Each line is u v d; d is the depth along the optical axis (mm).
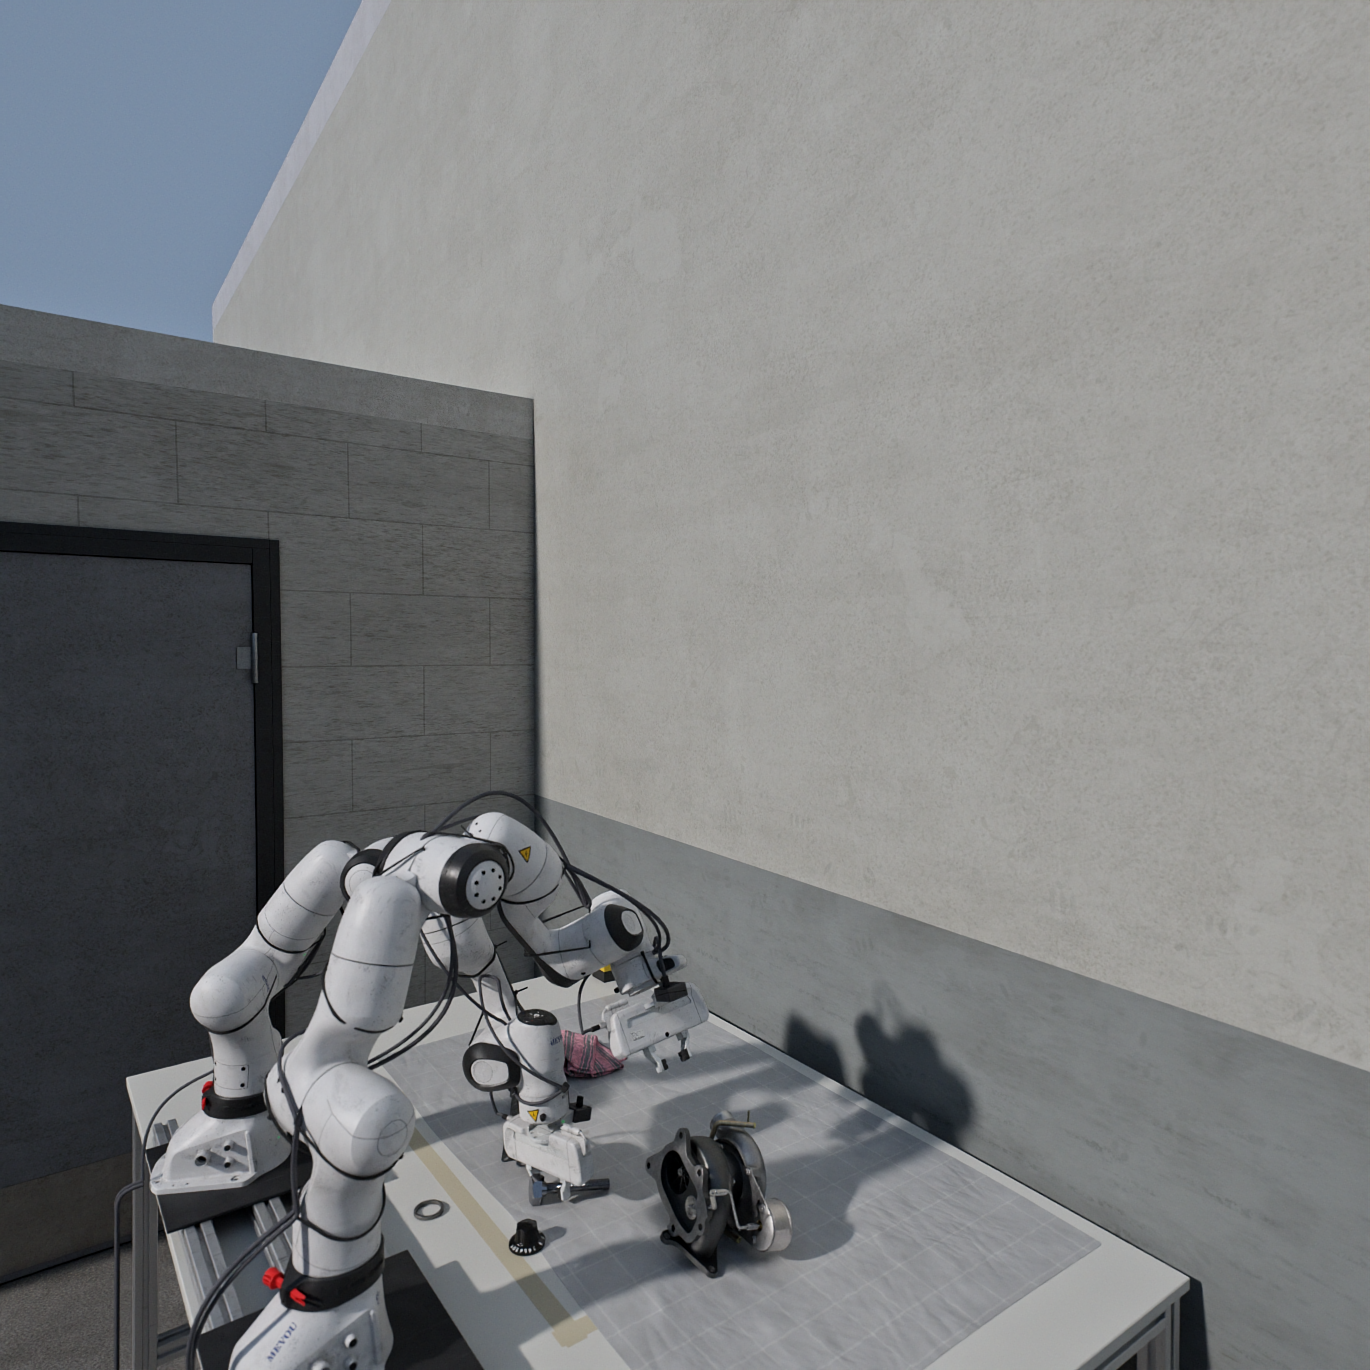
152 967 2855
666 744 2774
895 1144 1858
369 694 3179
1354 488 1311
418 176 4428
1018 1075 1784
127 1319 2552
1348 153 1314
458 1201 1665
